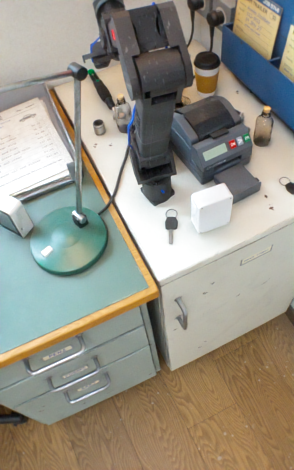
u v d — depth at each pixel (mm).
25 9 919
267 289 1090
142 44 527
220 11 946
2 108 1058
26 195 892
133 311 813
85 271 777
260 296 1110
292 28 749
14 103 1062
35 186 892
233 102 1012
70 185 902
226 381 1337
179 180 882
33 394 937
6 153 957
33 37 983
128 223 831
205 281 850
